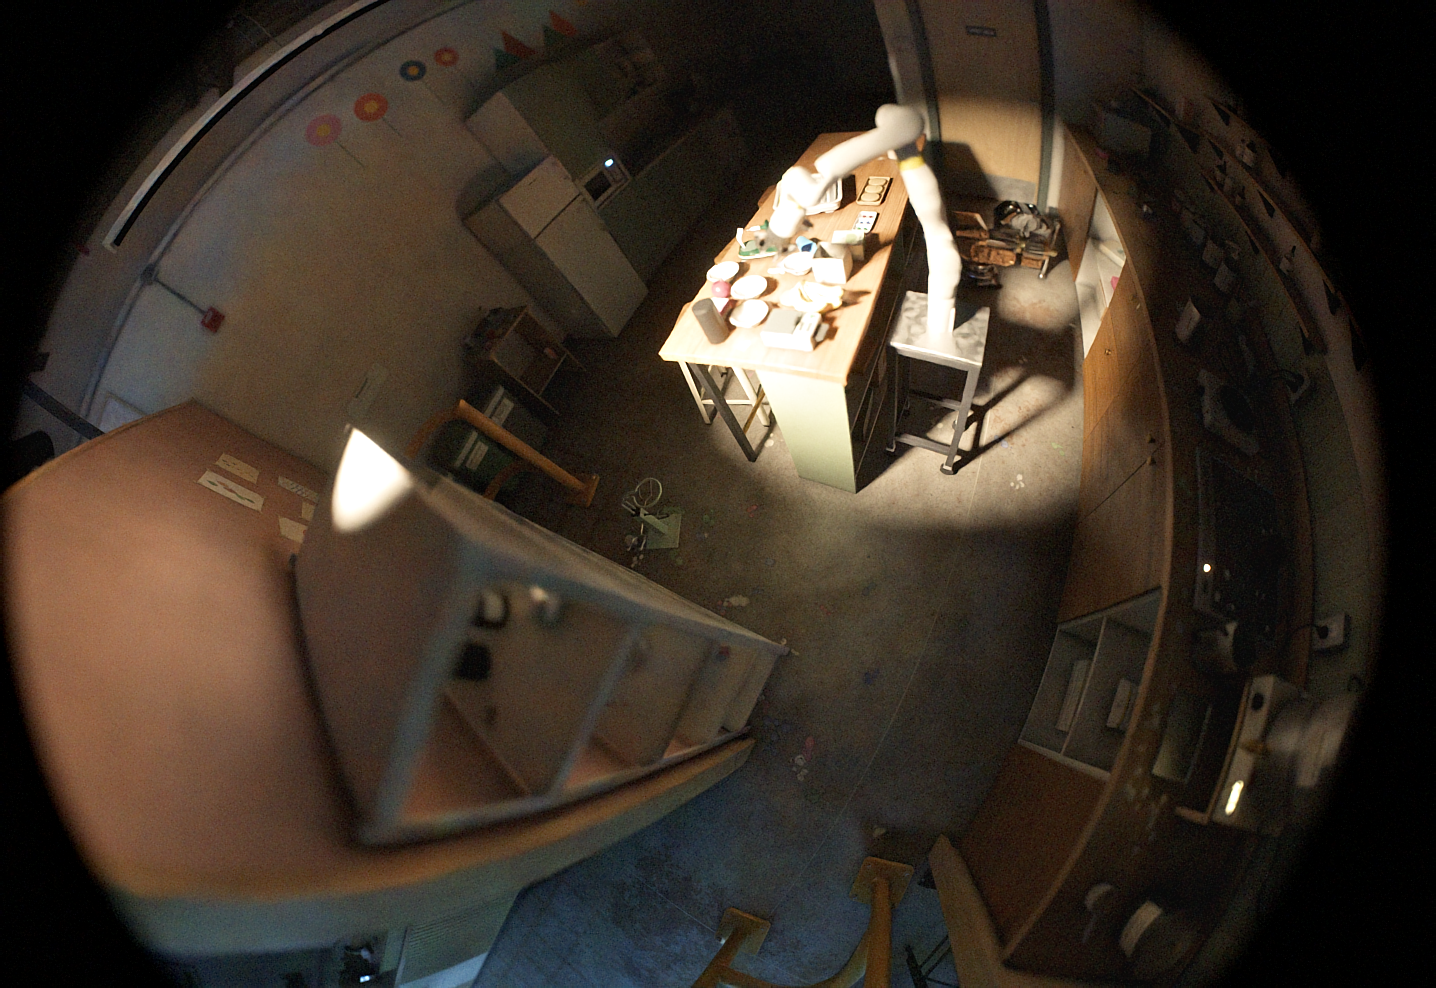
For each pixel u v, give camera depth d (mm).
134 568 235
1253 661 228
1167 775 342
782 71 3041
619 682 1006
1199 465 472
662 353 1368
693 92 2572
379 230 1650
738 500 2081
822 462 1692
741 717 1535
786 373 1146
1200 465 470
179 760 145
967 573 1482
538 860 491
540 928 1583
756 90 2951
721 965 968
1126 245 691
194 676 255
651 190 2675
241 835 155
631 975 1298
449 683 754
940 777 1239
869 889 1133
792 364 1109
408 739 323
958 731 1279
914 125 502
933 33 960
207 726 222
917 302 1144
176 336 784
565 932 1527
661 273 3234
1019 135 1358
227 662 340
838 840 1304
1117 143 687
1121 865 317
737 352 1216
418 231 1873
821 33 2747
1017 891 525
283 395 1573
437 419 1830
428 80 1212
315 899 167
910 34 1037
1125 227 699
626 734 945
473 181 1978
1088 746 713
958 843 1067
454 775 537
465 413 1704
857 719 1478
